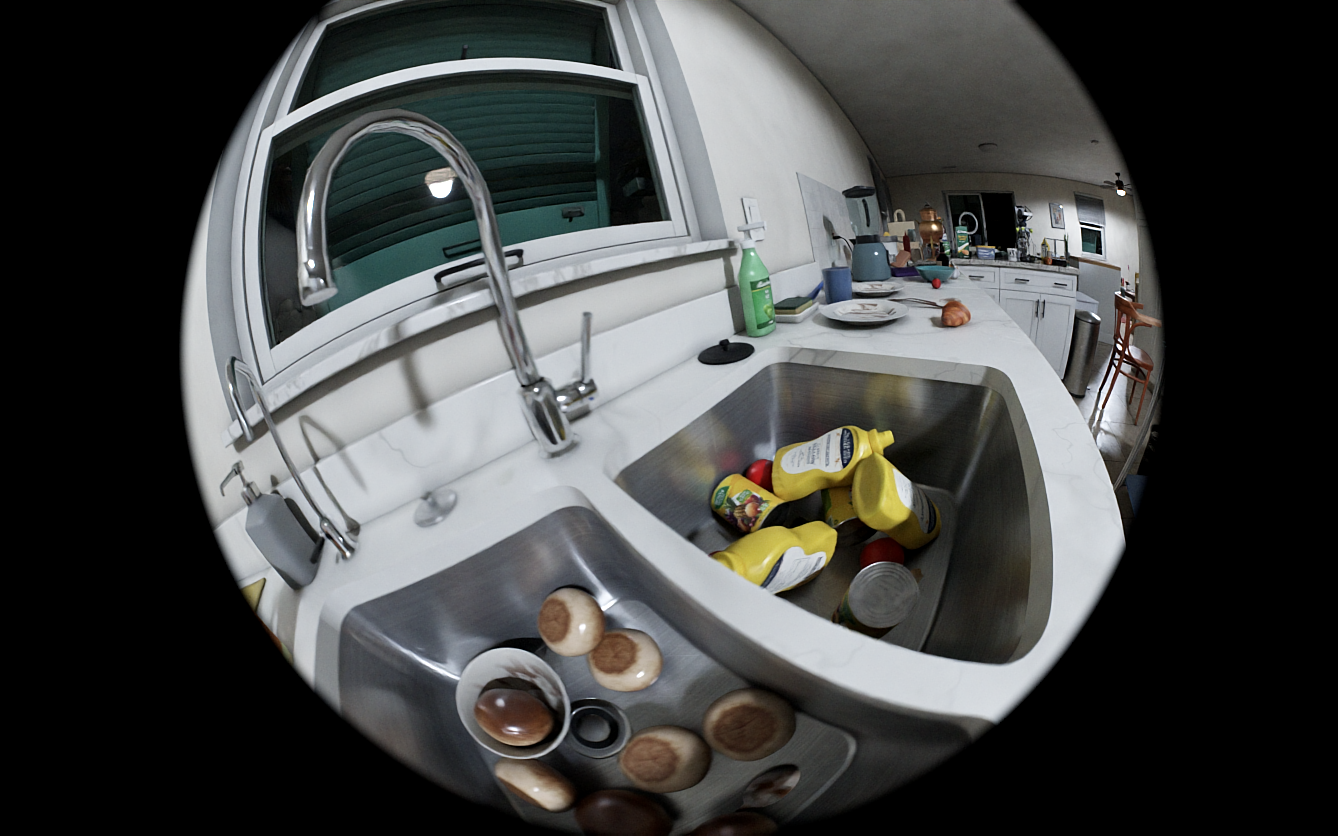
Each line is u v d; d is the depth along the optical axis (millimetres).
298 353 148
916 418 315
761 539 220
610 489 228
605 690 155
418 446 232
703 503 397
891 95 1212
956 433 262
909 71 798
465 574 175
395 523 177
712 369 444
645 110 508
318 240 54
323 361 140
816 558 236
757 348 487
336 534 101
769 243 718
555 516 248
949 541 202
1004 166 1658
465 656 139
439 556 159
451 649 131
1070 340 503
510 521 214
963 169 2546
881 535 277
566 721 85
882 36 565
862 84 1179
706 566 140
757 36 695
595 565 275
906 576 148
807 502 393
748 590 117
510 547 213
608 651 182
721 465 419
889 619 118
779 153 759
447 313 248
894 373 330
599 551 272
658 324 461
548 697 131
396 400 228
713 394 391
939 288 599
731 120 584
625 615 267
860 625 131
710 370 442
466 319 287
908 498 220
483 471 278
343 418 172
